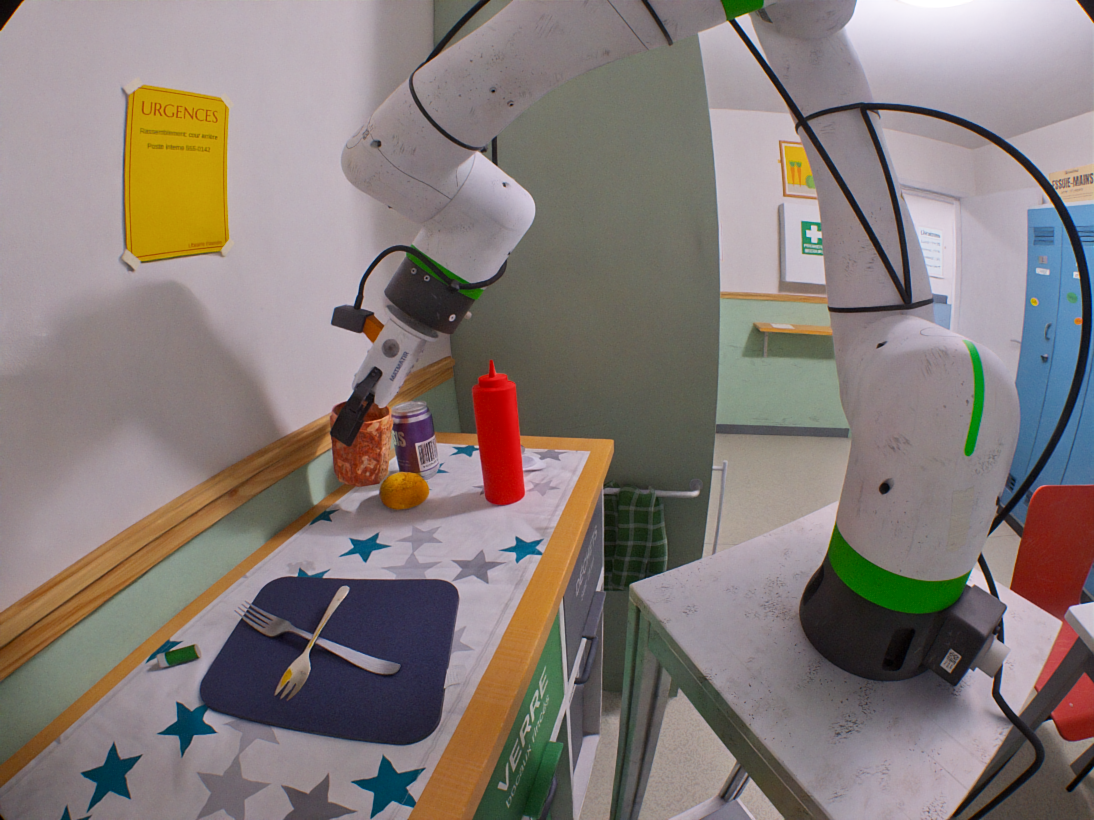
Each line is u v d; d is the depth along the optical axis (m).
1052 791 0.422
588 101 0.761
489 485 0.589
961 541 0.199
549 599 0.415
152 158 0.284
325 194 0.580
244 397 0.481
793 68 0.301
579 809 0.863
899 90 1.538
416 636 0.359
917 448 0.210
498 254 0.474
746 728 0.242
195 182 0.351
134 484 0.322
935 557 0.210
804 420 3.157
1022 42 0.670
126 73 0.214
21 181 0.155
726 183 2.740
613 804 0.577
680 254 0.831
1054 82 0.770
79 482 0.256
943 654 0.208
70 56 0.151
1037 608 0.230
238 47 0.337
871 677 0.244
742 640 0.318
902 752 0.176
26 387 0.198
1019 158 0.138
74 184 0.208
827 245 0.372
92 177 0.225
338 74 0.533
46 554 0.210
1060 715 0.386
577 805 0.876
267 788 0.196
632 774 0.492
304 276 0.567
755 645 0.310
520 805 0.383
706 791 0.891
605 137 0.782
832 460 2.746
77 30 0.145
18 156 0.145
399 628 0.368
